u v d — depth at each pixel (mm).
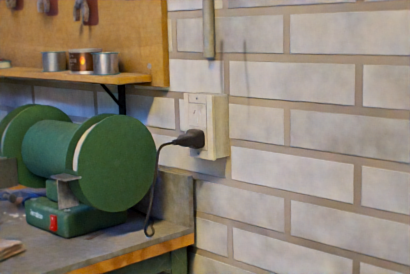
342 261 1044
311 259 1089
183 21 1228
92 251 1140
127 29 1322
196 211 1278
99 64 1284
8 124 1329
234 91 1160
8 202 1477
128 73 1315
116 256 1144
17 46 1646
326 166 1040
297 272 1115
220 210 1229
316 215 1068
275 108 1098
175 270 1259
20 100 1711
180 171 1295
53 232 1233
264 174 1137
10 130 1302
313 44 1025
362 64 967
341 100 1002
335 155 1025
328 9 996
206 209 1257
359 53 968
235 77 1153
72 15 1454
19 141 1318
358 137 990
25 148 1290
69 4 1456
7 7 1654
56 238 1215
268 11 1079
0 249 1105
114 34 1355
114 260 1143
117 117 1156
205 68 1204
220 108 1161
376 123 965
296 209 1097
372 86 960
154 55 1273
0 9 1681
